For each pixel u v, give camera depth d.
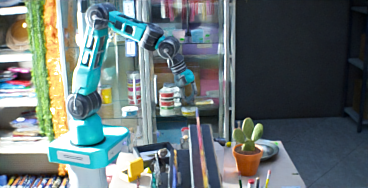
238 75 4.536
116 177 1.523
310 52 4.478
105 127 1.999
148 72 2.119
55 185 2.865
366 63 4.010
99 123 1.825
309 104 4.649
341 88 4.603
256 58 4.486
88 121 1.773
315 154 3.772
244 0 4.306
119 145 1.868
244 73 4.531
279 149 1.725
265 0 4.310
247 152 1.500
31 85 2.885
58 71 2.251
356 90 4.455
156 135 2.222
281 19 4.370
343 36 4.432
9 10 2.388
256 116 4.676
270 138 4.168
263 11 4.343
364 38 4.251
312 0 4.316
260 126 1.490
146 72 2.118
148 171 1.542
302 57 4.492
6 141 2.758
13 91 2.735
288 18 4.368
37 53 2.401
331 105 4.658
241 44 4.440
